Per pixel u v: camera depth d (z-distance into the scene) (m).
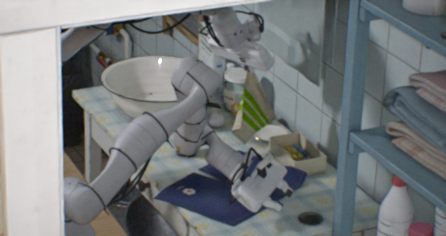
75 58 5.392
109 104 4.058
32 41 1.081
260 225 3.393
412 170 2.778
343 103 2.943
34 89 1.100
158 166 3.681
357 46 2.863
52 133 1.127
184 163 3.704
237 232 3.355
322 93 3.752
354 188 3.020
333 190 3.585
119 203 4.561
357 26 2.841
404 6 2.757
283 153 3.689
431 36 2.612
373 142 2.897
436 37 2.608
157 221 4.360
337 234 3.065
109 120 3.950
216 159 3.429
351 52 2.876
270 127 3.909
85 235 3.067
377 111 3.494
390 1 2.797
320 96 3.766
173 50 4.699
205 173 3.652
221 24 3.446
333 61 3.666
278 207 3.401
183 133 3.395
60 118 1.138
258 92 3.671
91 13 1.098
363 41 2.865
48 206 1.153
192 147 3.422
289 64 3.706
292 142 3.808
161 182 3.593
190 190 3.550
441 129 2.712
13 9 1.063
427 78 2.797
